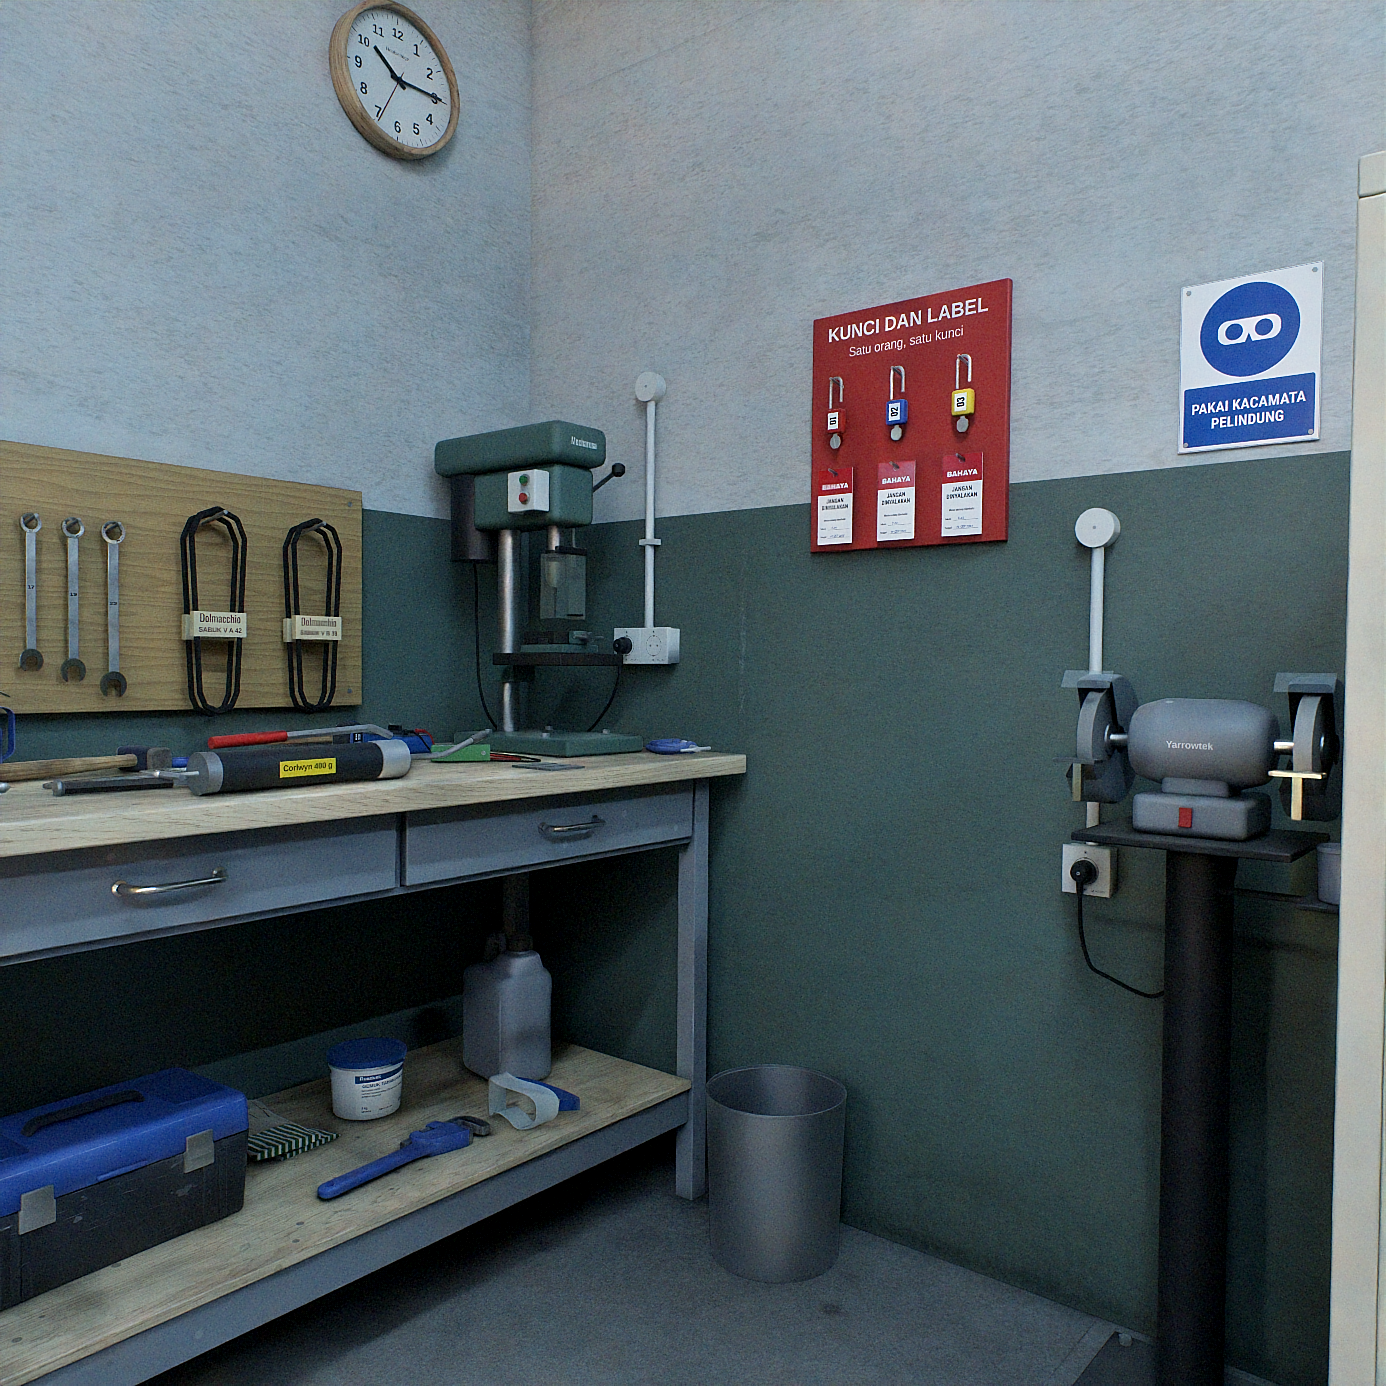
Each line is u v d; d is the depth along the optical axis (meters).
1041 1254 1.972
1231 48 1.754
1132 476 1.856
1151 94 1.830
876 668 2.160
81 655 1.939
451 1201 1.843
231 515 2.077
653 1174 2.428
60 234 1.927
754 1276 2.012
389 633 2.456
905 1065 2.134
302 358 2.281
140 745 1.871
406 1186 1.825
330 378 2.331
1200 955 1.572
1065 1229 1.945
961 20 2.033
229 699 2.114
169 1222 1.644
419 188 2.489
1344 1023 0.835
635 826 2.146
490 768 1.956
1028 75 1.957
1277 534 1.723
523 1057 2.258
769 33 2.295
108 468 1.966
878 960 2.167
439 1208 1.824
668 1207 2.282
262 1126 1.991
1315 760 1.471
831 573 2.220
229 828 1.462
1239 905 1.764
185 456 2.102
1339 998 0.837
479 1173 1.877
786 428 2.282
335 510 2.311
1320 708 1.487
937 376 2.053
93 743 1.988
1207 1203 1.578
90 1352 1.403
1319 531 1.687
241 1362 1.767
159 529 2.036
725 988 2.399
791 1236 2.001
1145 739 1.597
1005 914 2.005
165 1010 2.098
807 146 2.241
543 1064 2.289
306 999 2.322
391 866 1.723
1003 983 2.009
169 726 2.091
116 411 2.005
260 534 2.186
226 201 2.151
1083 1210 1.925
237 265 2.171
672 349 2.466
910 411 2.088
